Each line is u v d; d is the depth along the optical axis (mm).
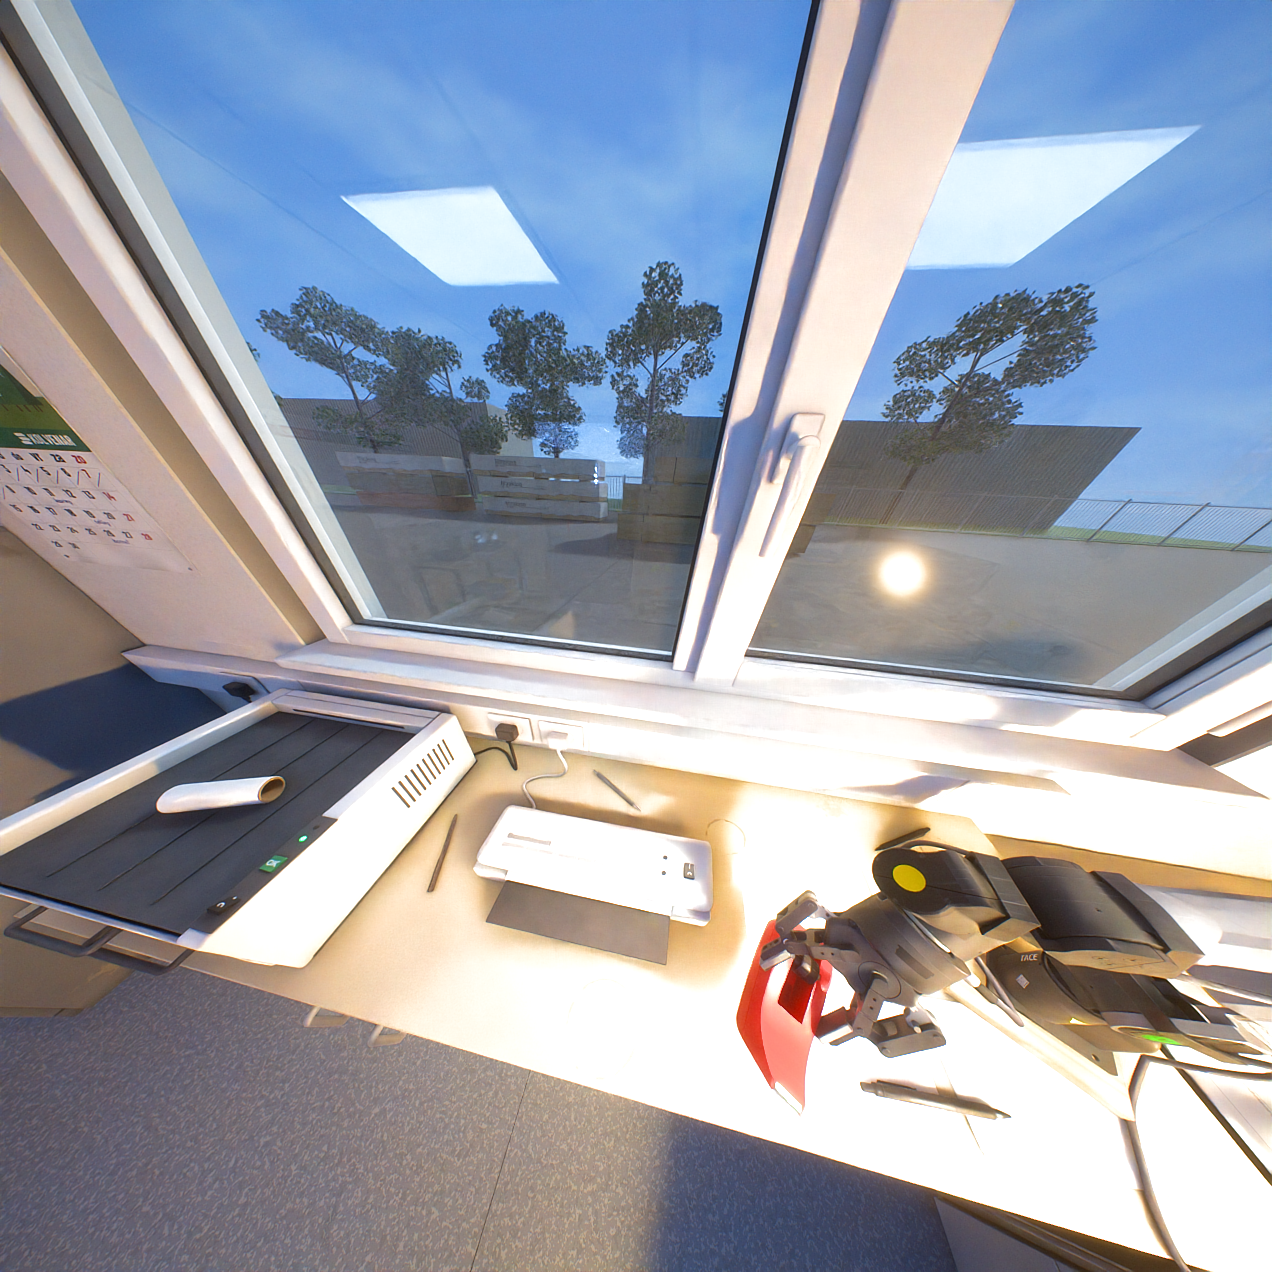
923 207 214
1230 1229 275
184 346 383
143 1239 550
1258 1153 332
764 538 329
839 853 550
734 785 667
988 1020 374
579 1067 335
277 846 388
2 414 424
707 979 400
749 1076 335
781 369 289
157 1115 654
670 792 644
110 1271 527
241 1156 620
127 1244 545
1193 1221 278
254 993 812
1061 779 446
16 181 297
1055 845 641
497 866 463
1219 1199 287
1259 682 373
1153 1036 294
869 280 237
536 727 607
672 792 644
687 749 569
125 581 612
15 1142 622
